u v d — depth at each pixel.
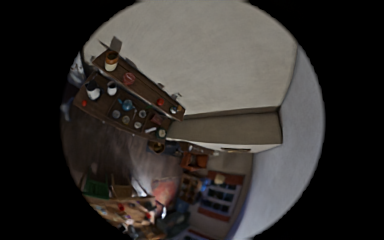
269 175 0.541
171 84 0.608
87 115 0.657
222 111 0.842
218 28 0.183
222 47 0.271
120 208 0.385
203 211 1.742
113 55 0.243
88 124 0.675
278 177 0.337
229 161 2.369
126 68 0.398
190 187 2.334
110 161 0.960
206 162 2.546
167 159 2.229
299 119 0.206
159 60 0.398
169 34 0.237
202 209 1.823
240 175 1.933
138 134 0.892
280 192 0.206
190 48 0.312
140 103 0.932
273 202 0.212
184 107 0.935
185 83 0.576
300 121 0.196
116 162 1.066
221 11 0.099
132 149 1.435
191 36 0.246
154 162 1.855
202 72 0.454
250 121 0.707
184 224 1.403
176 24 0.185
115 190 0.571
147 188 1.489
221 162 2.507
